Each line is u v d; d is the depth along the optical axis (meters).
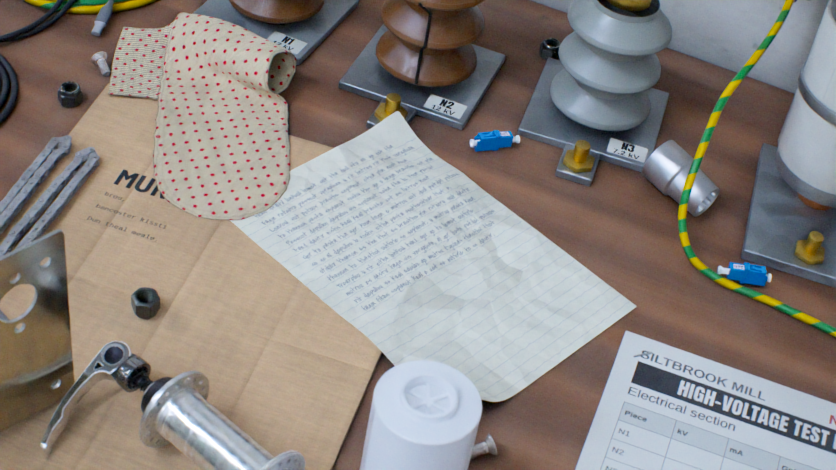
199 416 0.667
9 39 0.927
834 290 0.853
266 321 0.768
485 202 0.869
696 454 0.742
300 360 0.751
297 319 0.772
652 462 0.735
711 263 0.857
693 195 0.872
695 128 0.957
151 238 0.804
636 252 0.855
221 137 0.873
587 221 0.870
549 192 0.886
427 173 0.877
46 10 0.962
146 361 0.736
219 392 0.727
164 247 0.800
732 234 0.880
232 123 0.885
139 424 0.668
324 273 0.800
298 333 0.765
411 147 0.897
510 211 0.867
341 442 0.713
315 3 0.968
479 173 0.891
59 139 0.847
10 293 0.757
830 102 0.820
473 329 0.789
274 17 0.953
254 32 0.962
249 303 0.776
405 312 0.787
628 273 0.840
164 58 0.923
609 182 0.901
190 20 0.924
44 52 0.926
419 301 0.796
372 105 0.928
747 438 0.755
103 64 0.913
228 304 0.774
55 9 0.951
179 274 0.786
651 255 0.855
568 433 0.743
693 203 0.873
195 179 0.842
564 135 0.921
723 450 0.746
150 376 0.728
